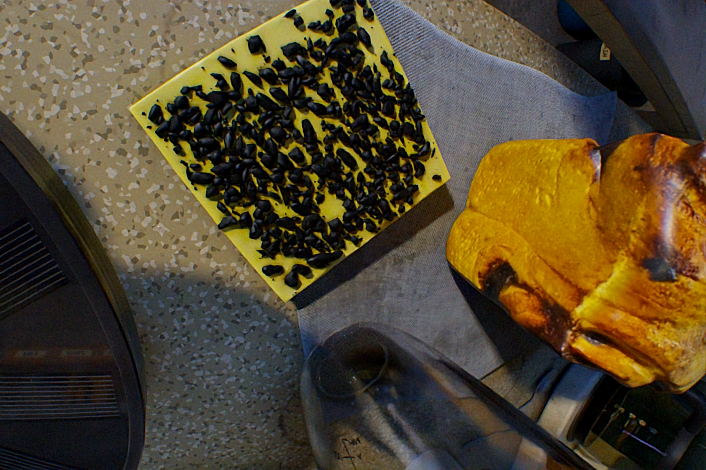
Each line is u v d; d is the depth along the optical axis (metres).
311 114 0.126
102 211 0.109
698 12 0.236
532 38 0.183
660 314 0.090
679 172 0.090
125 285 0.120
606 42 0.222
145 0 0.094
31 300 0.051
